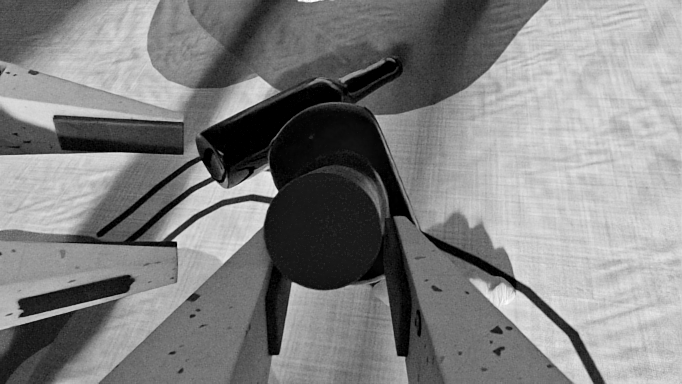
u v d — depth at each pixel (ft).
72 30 2.182
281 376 1.105
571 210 1.278
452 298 0.244
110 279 0.342
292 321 1.184
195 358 0.198
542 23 1.784
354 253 0.260
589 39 1.695
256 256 0.293
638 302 1.106
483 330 0.217
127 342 1.204
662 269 1.147
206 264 1.317
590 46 1.672
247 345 0.219
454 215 1.314
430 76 1.679
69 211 1.501
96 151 0.435
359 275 0.261
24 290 0.314
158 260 0.344
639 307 1.098
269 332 0.276
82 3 2.328
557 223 1.259
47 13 2.311
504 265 1.205
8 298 0.315
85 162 1.630
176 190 1.499
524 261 1.205
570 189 1.319
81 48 2.078
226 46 1.948
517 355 0.199
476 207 1.321
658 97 1.486
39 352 1.217
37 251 0.319
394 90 1.658
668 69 1.555
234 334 0.214
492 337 0.211
